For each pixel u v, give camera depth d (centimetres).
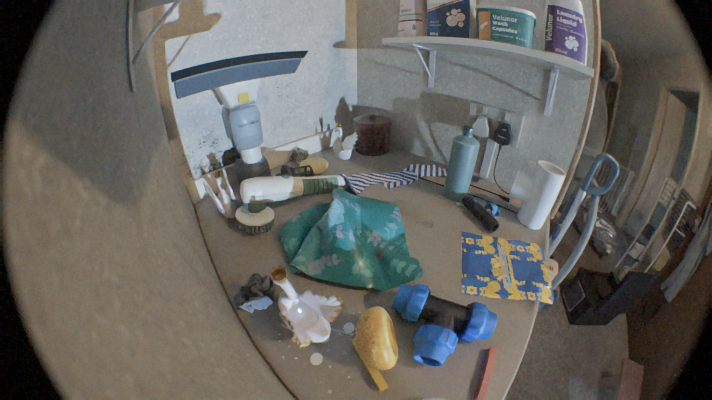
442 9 34.6
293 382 17.2
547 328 82.8
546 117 37.5
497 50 29.9
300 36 51.2
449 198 47.5
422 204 46.7
